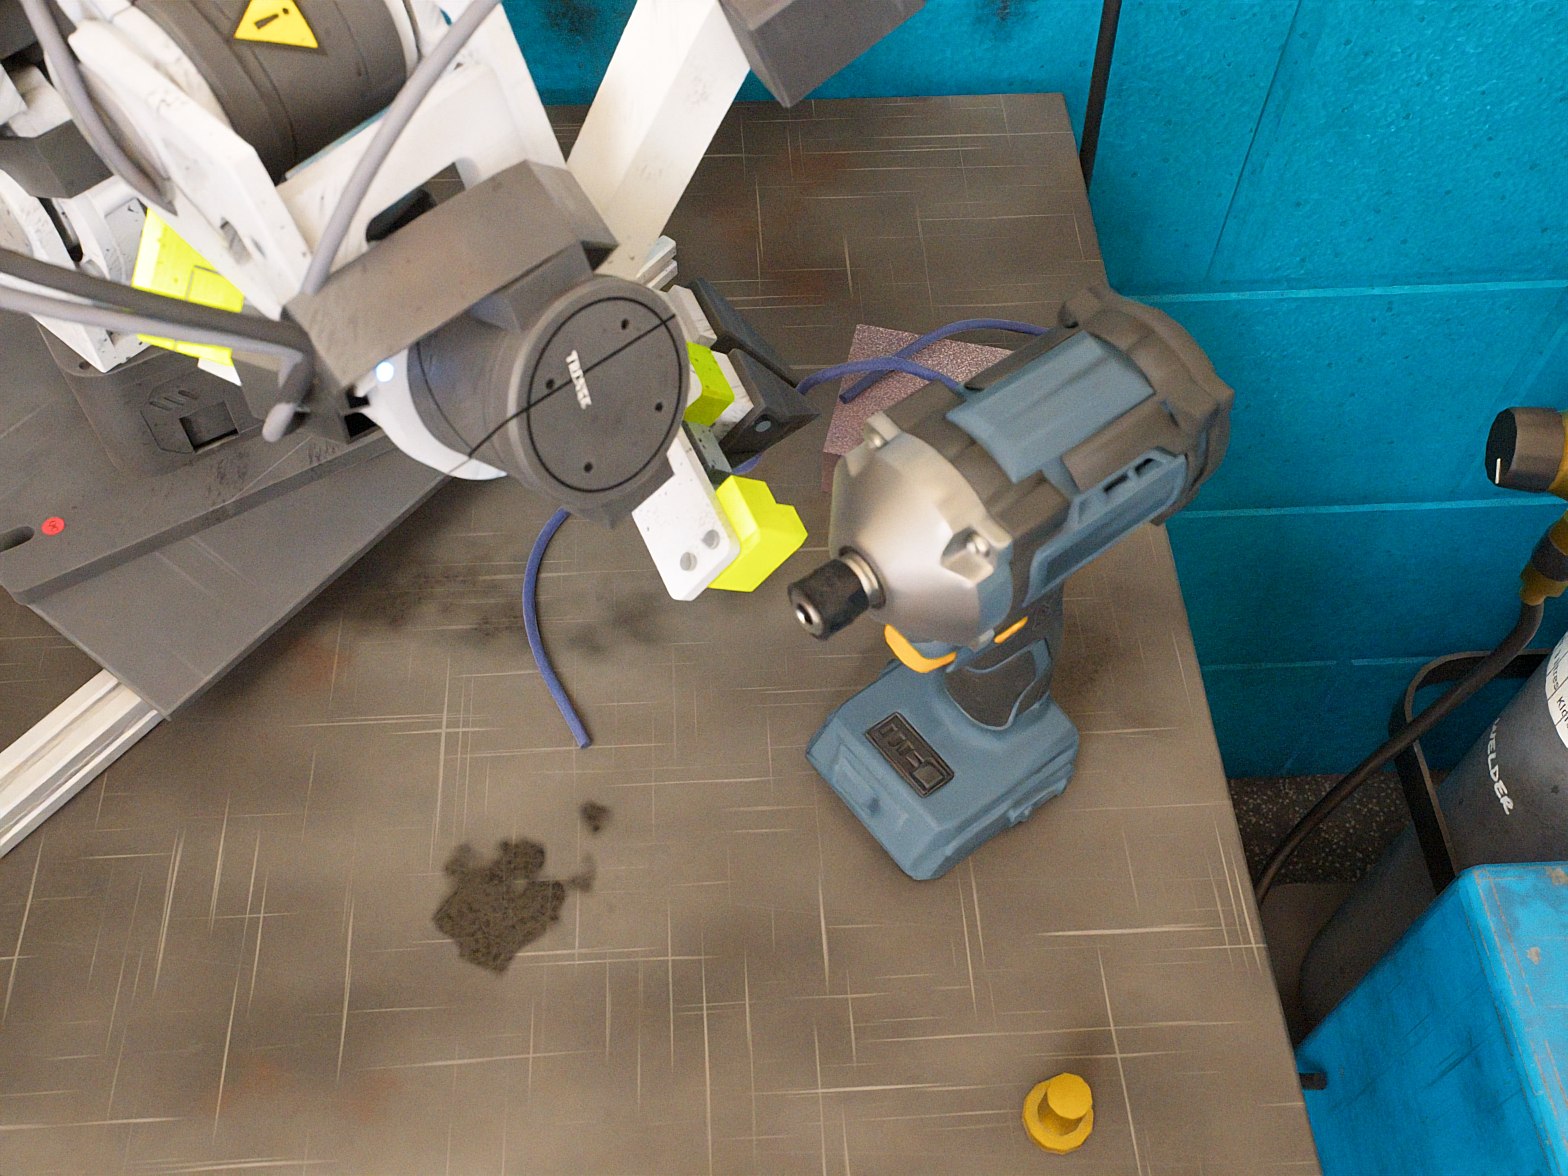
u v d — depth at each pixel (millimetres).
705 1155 487
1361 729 1433
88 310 327
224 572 572
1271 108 830
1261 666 1327
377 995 513
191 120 343
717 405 486
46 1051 501
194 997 512
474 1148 487
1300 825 939
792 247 707
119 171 365
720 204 721
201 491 581
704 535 462
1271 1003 517
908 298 691
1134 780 561
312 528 583
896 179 733
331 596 598
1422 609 1261
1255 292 946
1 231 495
